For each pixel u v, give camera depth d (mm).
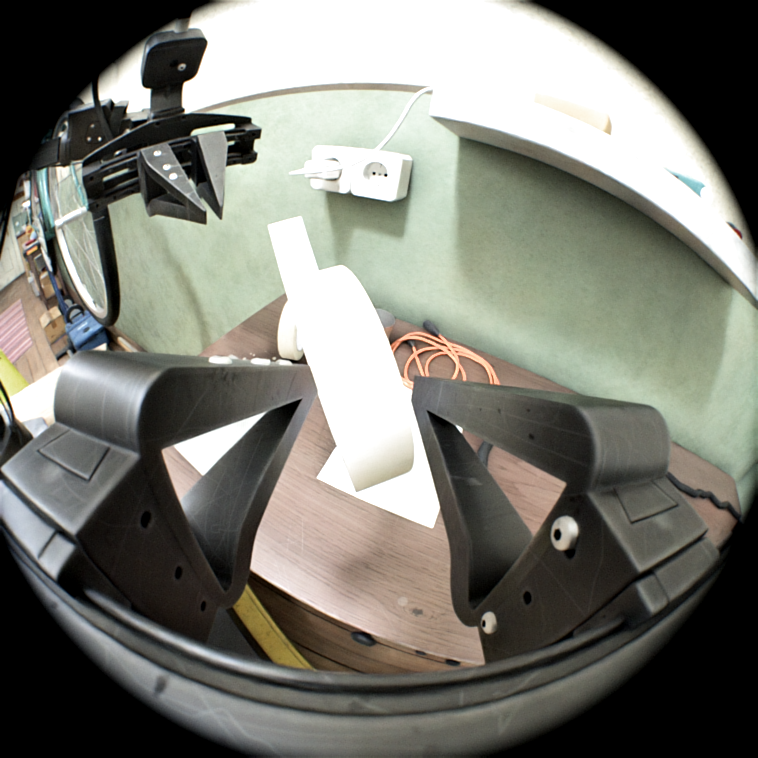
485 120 176
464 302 462
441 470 70
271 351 414
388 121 325
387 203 413
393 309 530
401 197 381
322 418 340
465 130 228
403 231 432
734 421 265
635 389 388
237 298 699
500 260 394
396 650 673
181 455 272
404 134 331
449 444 74
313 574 212
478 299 448
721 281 199
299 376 79
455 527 57
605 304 347
